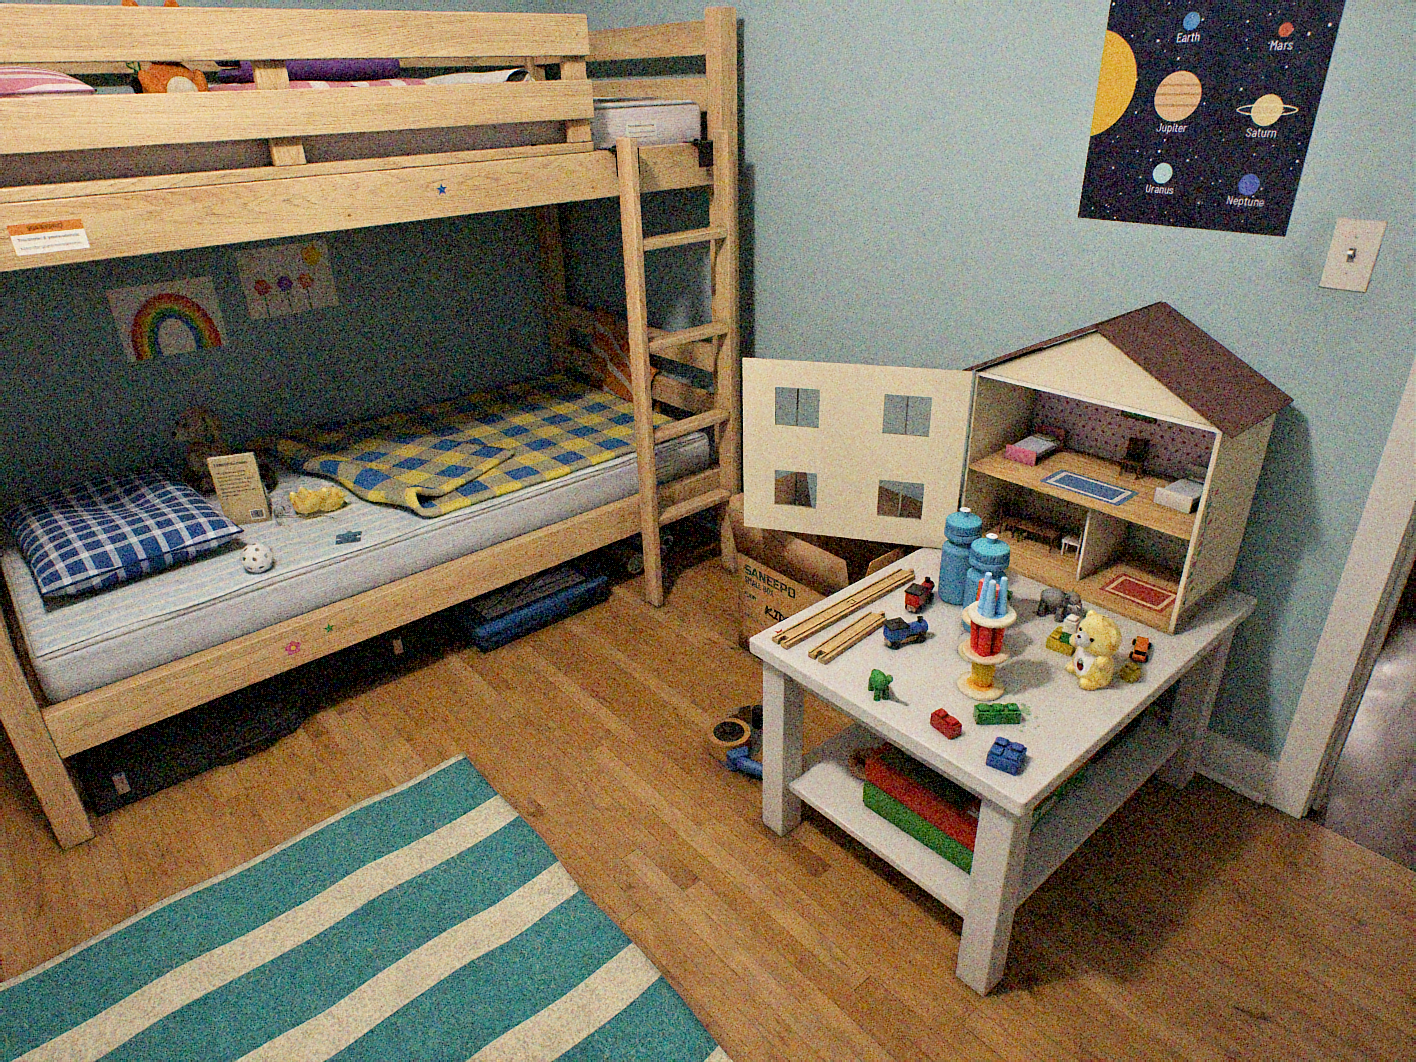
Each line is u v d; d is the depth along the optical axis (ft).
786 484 8.250
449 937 5.601
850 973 5.317
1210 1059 4.798
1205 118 5.421
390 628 7.480
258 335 9.328
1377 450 5.285
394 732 7.424
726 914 5.717
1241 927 5.521
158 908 5.848
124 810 6.705
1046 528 6.564
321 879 6.032
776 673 5.705
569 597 8.843
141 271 8.478
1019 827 4.611
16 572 7.106
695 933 5.597
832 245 7.946
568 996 5.213
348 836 6.362
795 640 5.607
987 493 6.687
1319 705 5.936
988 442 6.453
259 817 6.600
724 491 9.232
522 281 11.093
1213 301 5.712
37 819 6.648
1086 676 5.137
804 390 8.785
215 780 6.969
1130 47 5.613
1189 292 5.805
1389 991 5.116
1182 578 5.426
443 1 9.435
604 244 10.575
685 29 8.047
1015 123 6.334
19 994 5.315
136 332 8.608
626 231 7.492
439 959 5.462
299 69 6.769
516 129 6.948
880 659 5.465
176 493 7.542
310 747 7.285
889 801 5.679
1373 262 5.005
